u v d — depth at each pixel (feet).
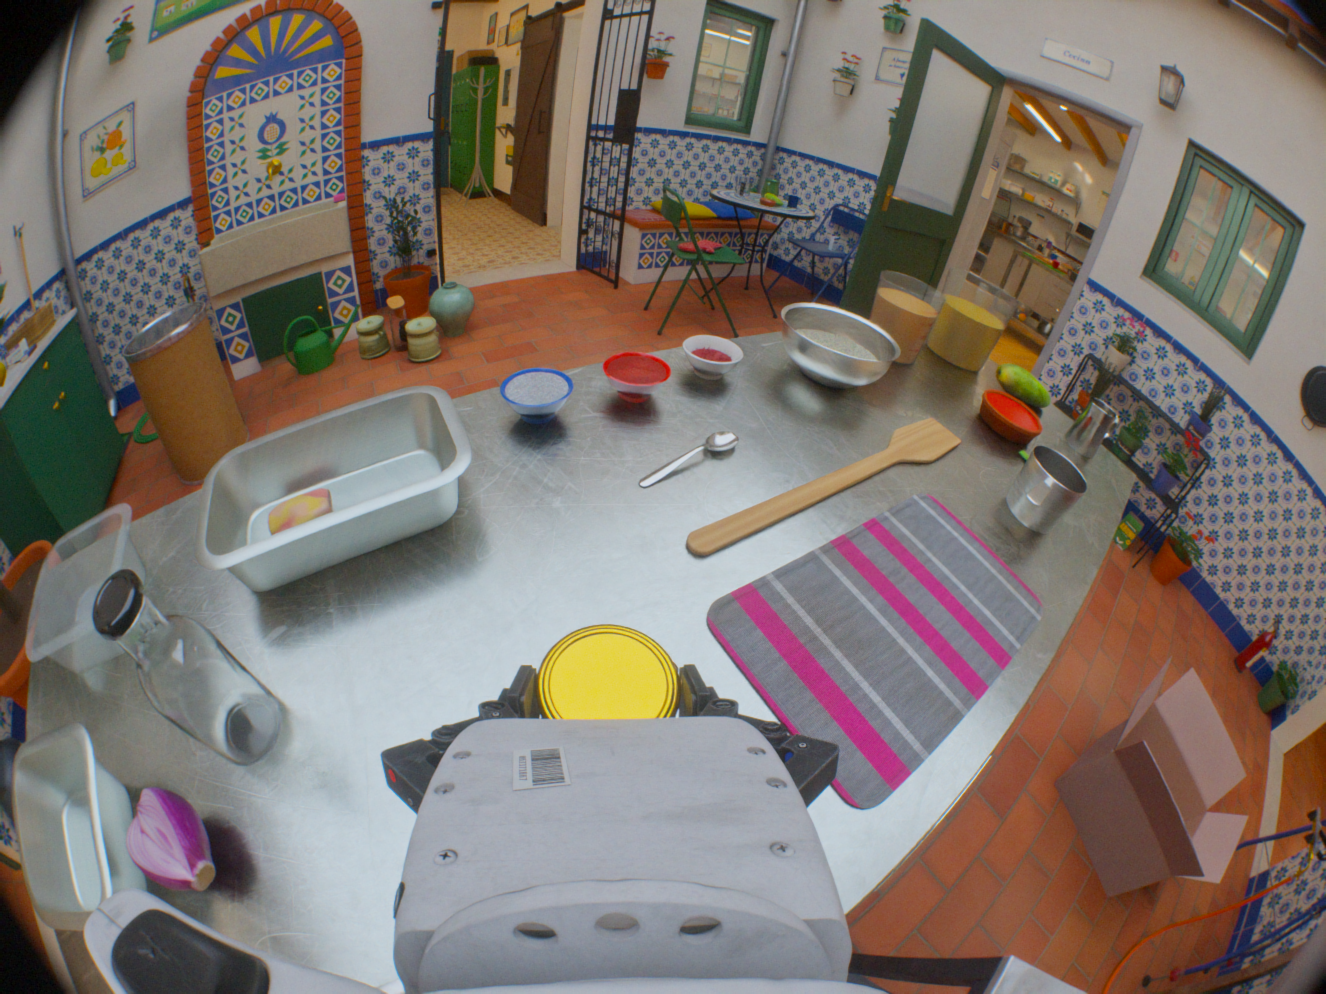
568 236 10.355
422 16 4.582
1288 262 2.686
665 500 1.515
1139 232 5.066
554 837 0.265
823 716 1.070
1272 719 3.848
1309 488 3.376
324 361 6.483
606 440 1.678
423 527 1.251
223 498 1.019
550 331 8.127
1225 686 4.480
